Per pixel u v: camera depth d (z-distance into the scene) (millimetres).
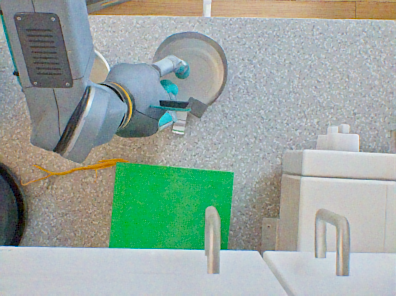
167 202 1357
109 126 1127
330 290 658
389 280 717
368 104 1437
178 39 1344
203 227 1357
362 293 646
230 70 1438
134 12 2350
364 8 2347
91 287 652
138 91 1189
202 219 1357
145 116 1200
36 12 966
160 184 1357
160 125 1251
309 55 1437
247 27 1438
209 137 1438
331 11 2348
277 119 1437
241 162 1437
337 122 1437
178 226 1357
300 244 1167
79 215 1438
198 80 1436
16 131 1439
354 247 1166
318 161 1169
